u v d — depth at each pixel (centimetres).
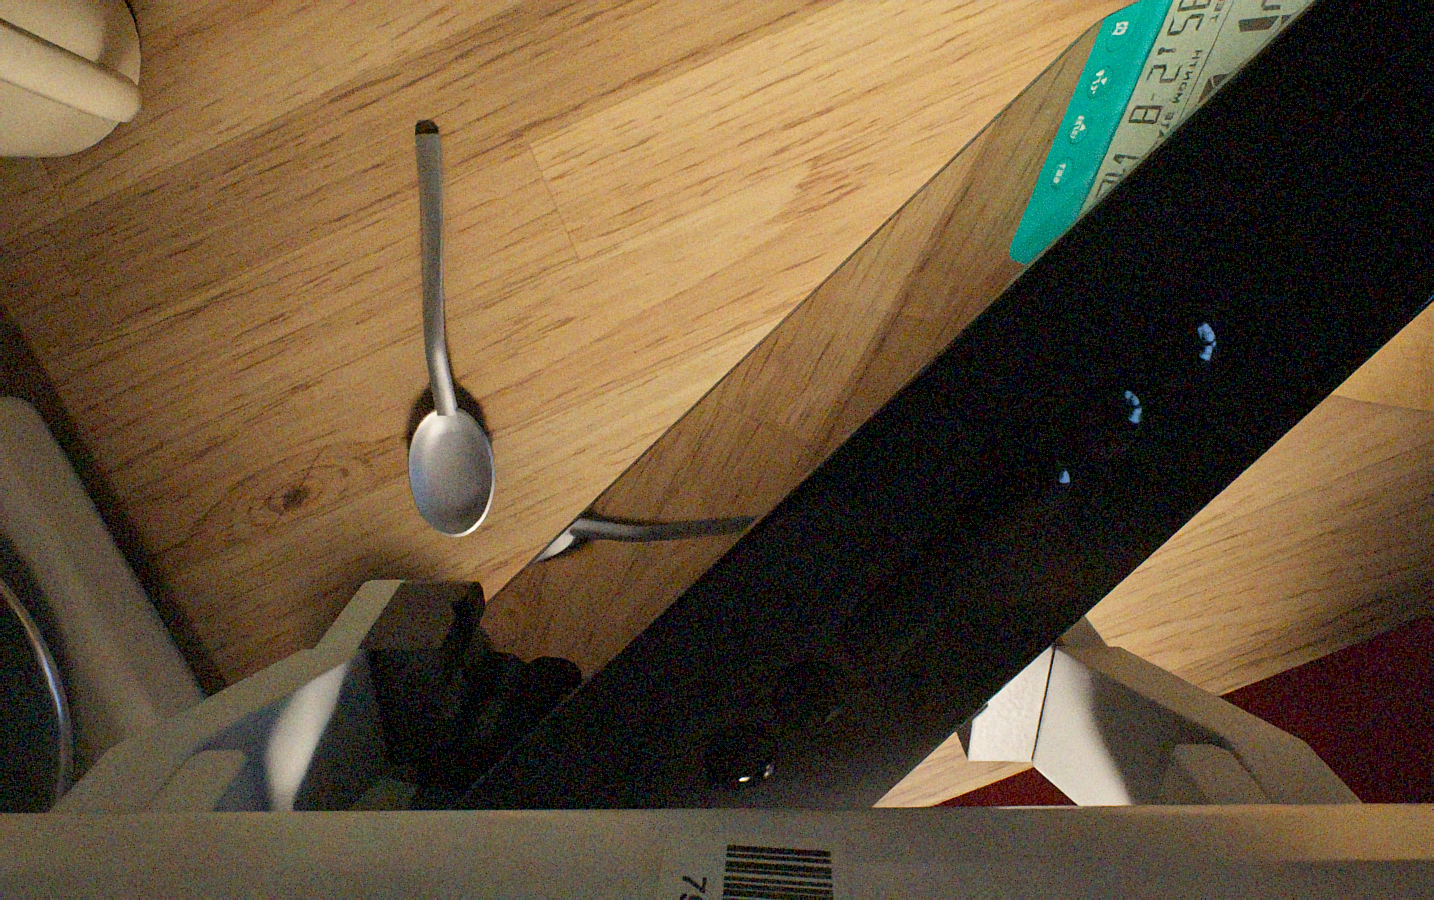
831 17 25.8
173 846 5.6
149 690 25.6
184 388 27.5
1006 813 6.0
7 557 24.5
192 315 27.3
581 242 26.7
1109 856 5.5
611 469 27.3
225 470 27.7
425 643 9.2
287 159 26.7
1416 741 41.6
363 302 27.1
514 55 26.2
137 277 27.2
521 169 26.5
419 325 27.1
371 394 27.3
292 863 5.4
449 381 26.3
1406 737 41.6
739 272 26.6
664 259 26.6
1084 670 8.9
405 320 27.1
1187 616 27.2
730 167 26.3
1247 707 41.7
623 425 27.2
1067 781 9.4
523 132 26.4
